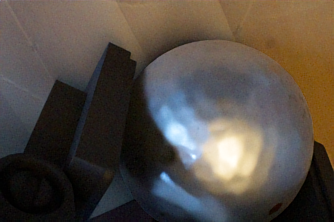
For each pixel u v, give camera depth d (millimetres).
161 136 80
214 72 82
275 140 79
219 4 110
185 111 79
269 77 83
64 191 62
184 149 78
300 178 86
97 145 68
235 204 80
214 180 78
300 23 113
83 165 65
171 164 79
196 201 80
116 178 124
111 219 121
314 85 119
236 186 78
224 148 77
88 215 73
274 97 81
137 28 110
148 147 82
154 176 82
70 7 107
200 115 78
